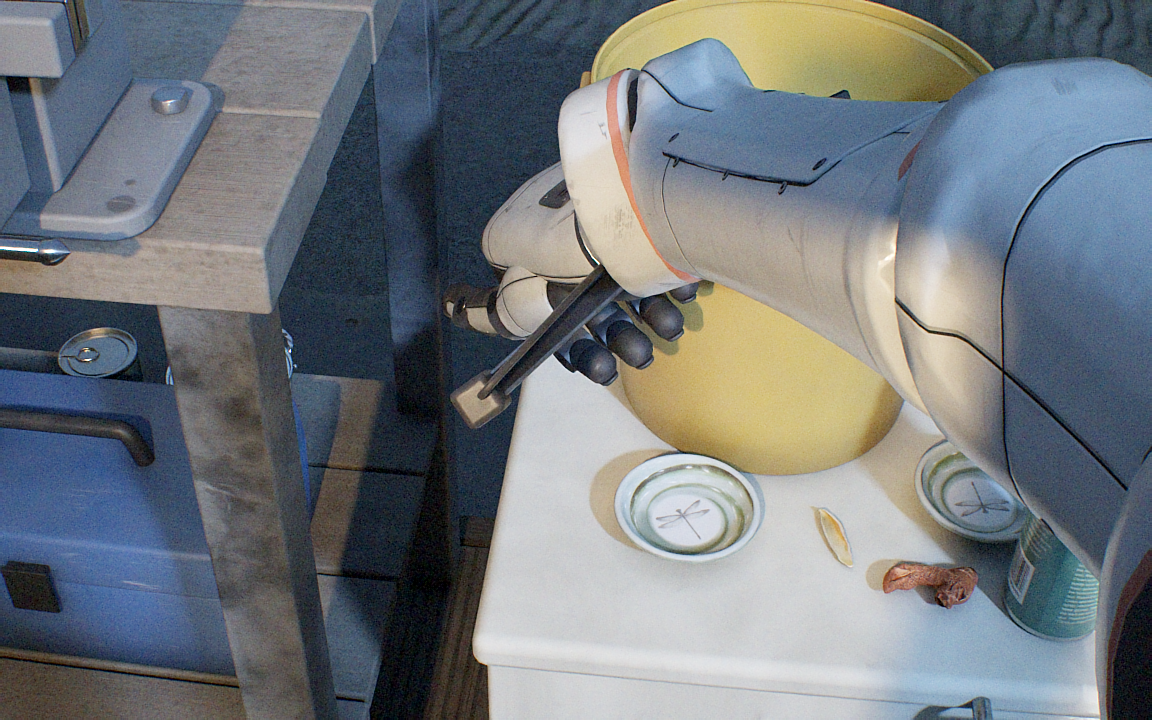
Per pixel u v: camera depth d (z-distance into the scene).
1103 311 0.231
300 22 0.831
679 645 0.892
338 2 0.849
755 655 0.886
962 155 0.270
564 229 0.676
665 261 0.542
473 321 0.796
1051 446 0.248
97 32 0.693
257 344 0.756
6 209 0.618
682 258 0.474
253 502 0.827
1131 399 0.222
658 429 1.025
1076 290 0.238
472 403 0.588
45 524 1.121
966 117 0.274
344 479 1.374
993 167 0.264
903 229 0.282
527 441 1.028
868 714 0.915
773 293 0.387
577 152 0.537
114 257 0.675
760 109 0.449
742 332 0.908
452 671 1.523
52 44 0.576
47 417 1.156
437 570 1.599
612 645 0.892
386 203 1.285
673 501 0.974
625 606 0.915
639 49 0.994
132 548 1.105
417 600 1.596
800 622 0.906
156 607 1.141
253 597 0.884
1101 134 0.257
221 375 0.765
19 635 1.194
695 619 0.908
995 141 0.267
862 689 0.880
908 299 0.280
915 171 0.281
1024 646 0.891
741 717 0.931
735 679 0.886
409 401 1.438
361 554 1.302
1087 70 0.277
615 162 0.529
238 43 0.812
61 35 0.581
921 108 0.351
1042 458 0.252
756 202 0.379
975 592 0.925
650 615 0.910
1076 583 0.855
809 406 0.950
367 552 1.304
